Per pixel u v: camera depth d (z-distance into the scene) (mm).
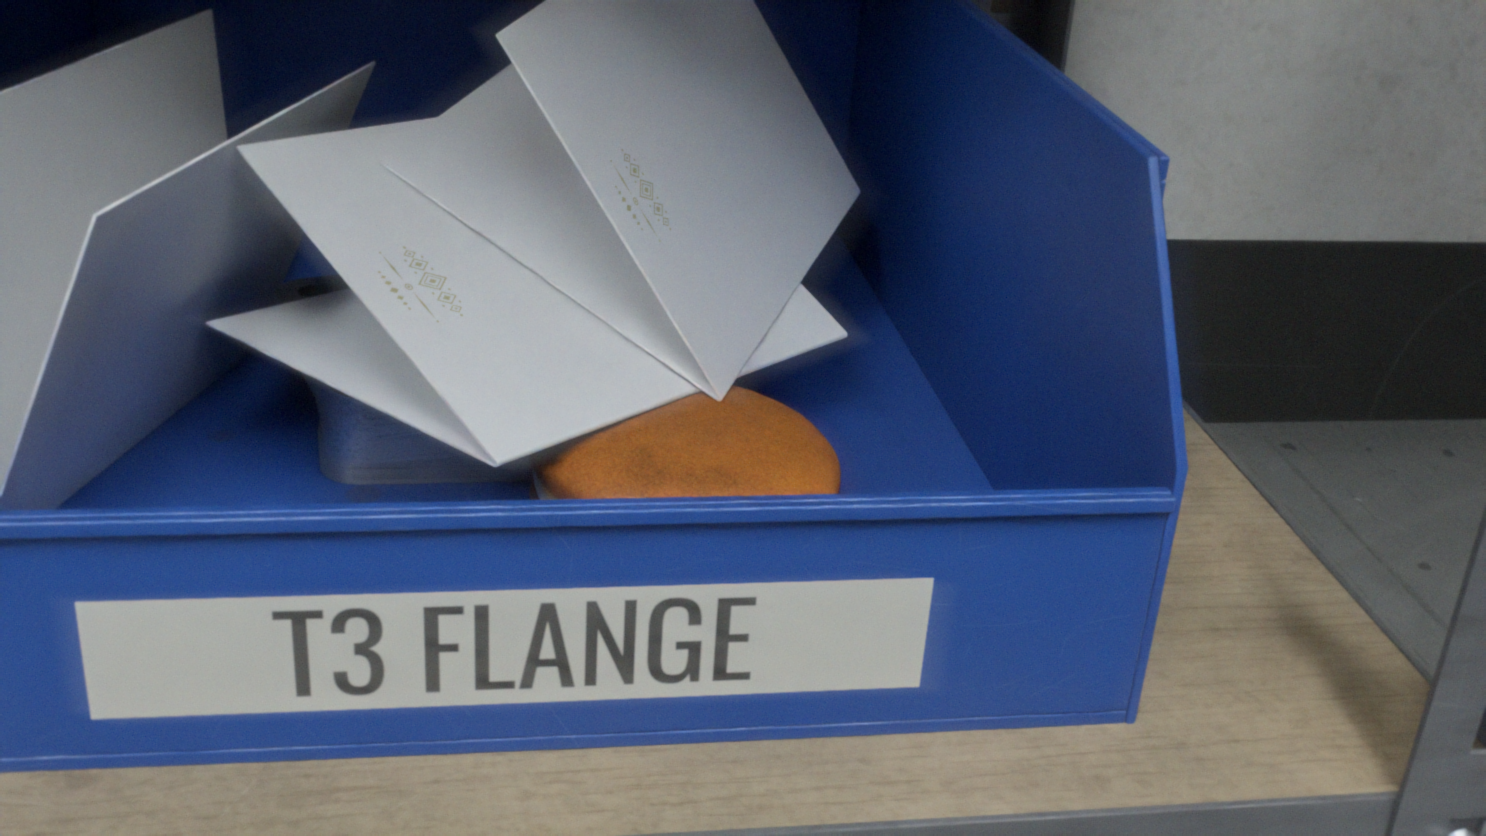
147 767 365
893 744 390
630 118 461
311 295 519
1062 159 439
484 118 490
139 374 457
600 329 452
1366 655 437
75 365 407
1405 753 399
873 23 637
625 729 380
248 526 338
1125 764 388
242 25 621
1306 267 813
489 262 447
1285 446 826
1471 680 367
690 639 371
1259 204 793
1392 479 800
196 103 504
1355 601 462
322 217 426
